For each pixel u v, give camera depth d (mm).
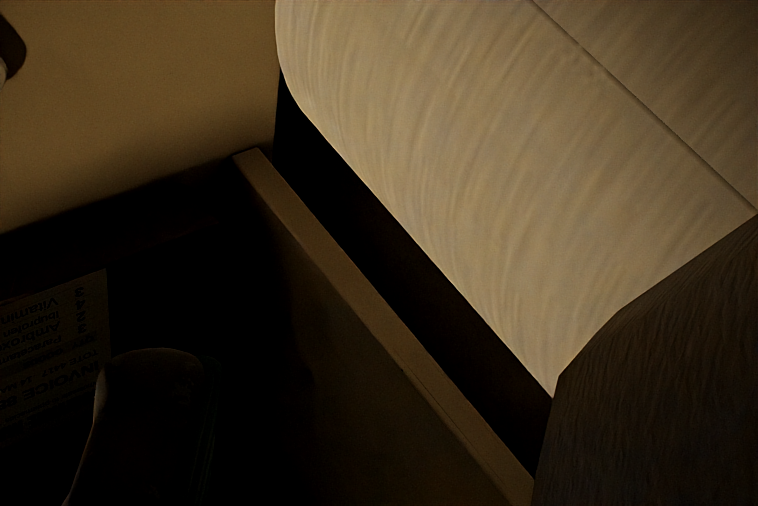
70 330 850
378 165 381
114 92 754
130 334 888
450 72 343
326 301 793
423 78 350
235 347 927
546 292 333
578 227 320
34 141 745
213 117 807
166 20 741
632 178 309
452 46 342
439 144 351
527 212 331
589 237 318
